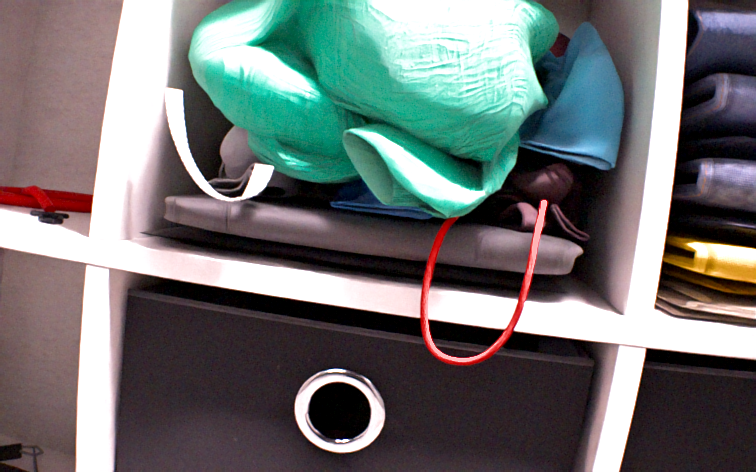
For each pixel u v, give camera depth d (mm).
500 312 442
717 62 463
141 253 472
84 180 868
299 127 468
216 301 682
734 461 460
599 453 437
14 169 882
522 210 472
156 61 501
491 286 508
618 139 482
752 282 445
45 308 881
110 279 481
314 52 467
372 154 454
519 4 457
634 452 471
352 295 454
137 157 497
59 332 880
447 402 472
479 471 470
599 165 474
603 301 497
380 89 438
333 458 483
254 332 488
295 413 484
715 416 462
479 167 472
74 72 866
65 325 878
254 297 804
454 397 471
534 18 465
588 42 511
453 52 429
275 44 486
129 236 503
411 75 429
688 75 518
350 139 451
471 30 436
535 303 447
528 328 440
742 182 445
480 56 425
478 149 426
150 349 499
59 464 848
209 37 485
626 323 432
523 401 465
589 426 476
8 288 889
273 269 460
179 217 468
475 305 444
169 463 500
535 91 433
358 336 479
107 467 501
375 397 475
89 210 661
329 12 457
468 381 470
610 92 482
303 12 478
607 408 435
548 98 547
